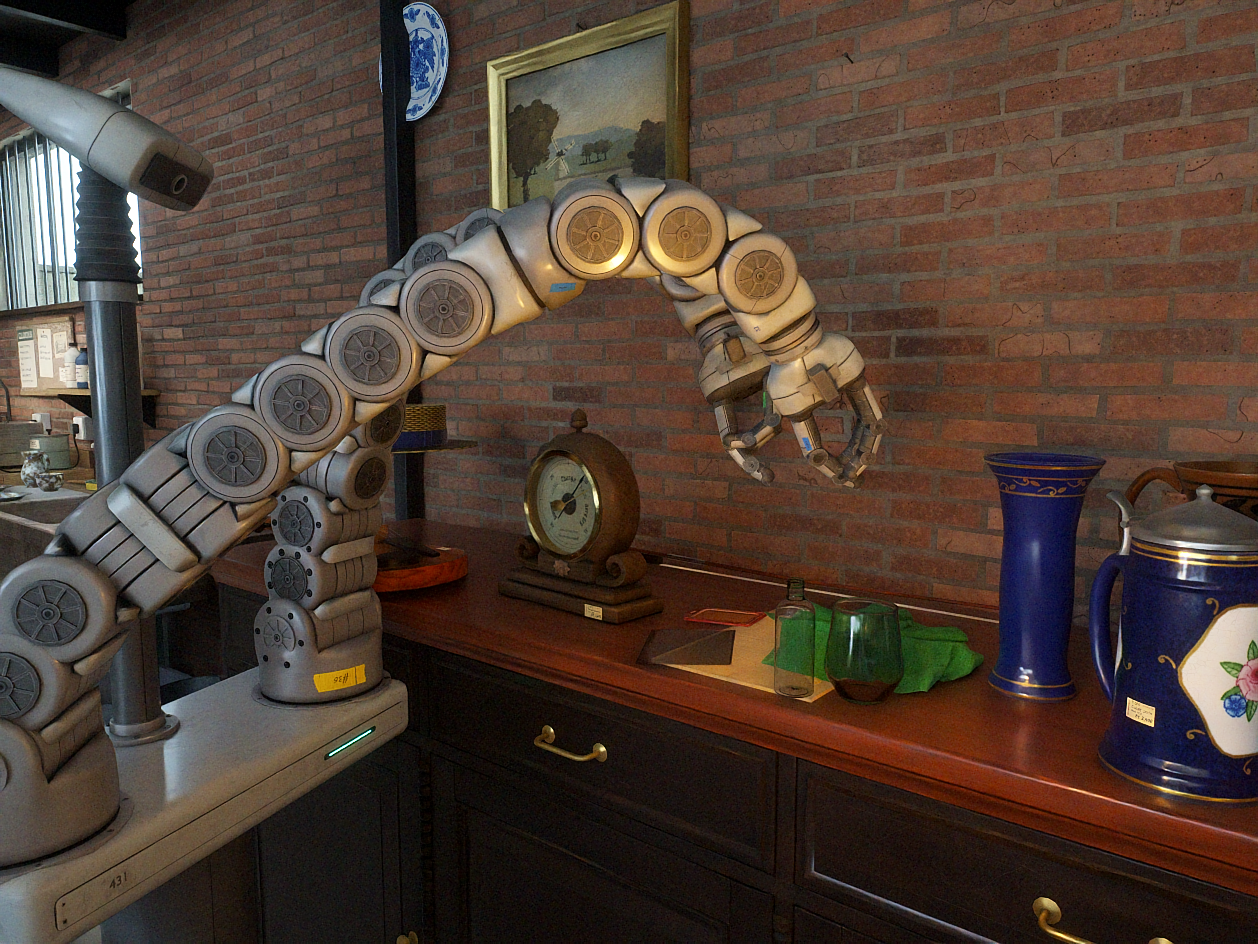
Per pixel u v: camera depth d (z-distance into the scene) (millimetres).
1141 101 1202
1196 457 1201
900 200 1420
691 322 1029
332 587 1186
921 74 1385
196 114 2810
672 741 1045
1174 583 716
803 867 947
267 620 1180
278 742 1064
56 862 801
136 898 869
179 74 2859
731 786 997
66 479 3499
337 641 1211
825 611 1146
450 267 751
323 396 770
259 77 2560
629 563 1240
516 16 1907
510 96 1925
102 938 1046
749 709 943
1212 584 703
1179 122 1179
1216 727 709
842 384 846
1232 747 709
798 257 1545
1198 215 1173
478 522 2136
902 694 955
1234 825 679
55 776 812
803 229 1534
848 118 1466
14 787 783
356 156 2311
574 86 1809
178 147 989
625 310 1793
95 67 3239
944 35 1358
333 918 1569
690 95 1654
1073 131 1256
